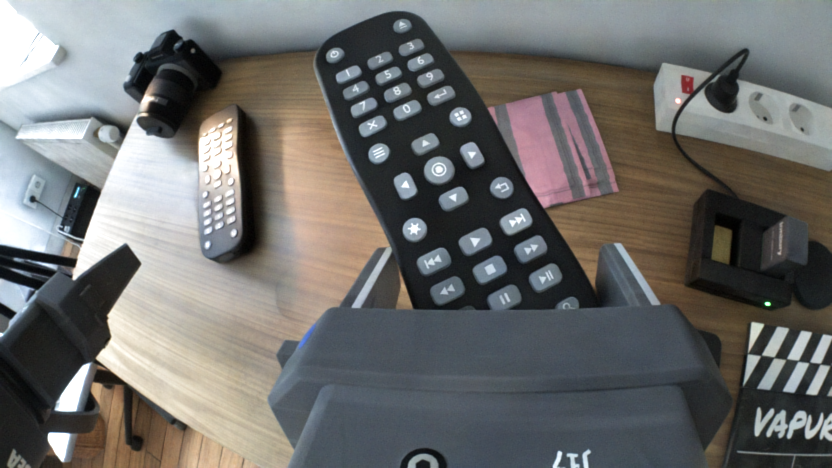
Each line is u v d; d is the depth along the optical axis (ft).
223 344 1.244
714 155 1.060
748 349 0.836
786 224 0.733
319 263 1.257
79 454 3.814
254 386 1.168
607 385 0.236
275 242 1.324
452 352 0.279
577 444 0.204
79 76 2.281
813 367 0.746
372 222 1.261
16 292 4.708
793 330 0.804
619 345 0.259
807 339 0.779
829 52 0.776
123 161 1.743
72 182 5.741
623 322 0.279
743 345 0.864
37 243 5.130
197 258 1.390
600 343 0.264
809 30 0.761
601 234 1.079
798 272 0.845
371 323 0.317
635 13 1.051
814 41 0.781
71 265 2.097
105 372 3.574
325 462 0.213
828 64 0.816
